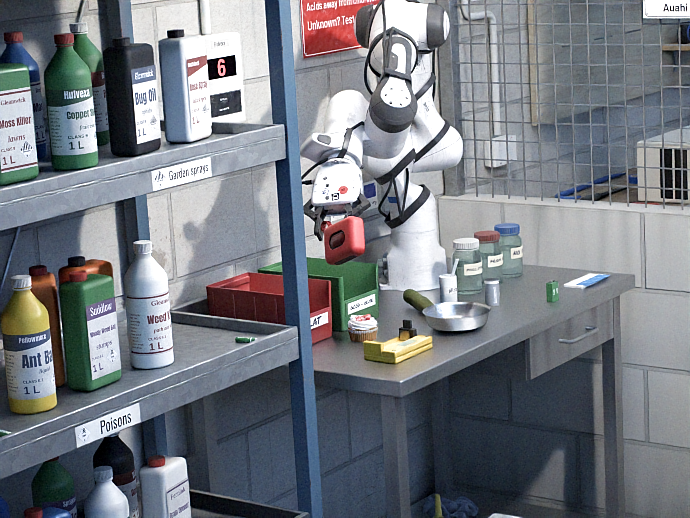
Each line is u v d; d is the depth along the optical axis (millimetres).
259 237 4051
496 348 3744
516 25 4914
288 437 4200
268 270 3946
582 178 5299
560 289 4141
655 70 5589
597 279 4189
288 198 3389
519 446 4656
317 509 3533
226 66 3834
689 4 4134
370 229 4412
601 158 5388
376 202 4414
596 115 5340
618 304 4264
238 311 3783
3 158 2934
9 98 2933
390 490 3553
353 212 3584
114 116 3186
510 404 4645
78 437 2966
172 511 3347
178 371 3162
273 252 4098
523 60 4961
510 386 4634
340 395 4362
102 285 3136
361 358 3639
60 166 3077
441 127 4160
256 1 3976
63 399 3105
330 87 4229
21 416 3017
